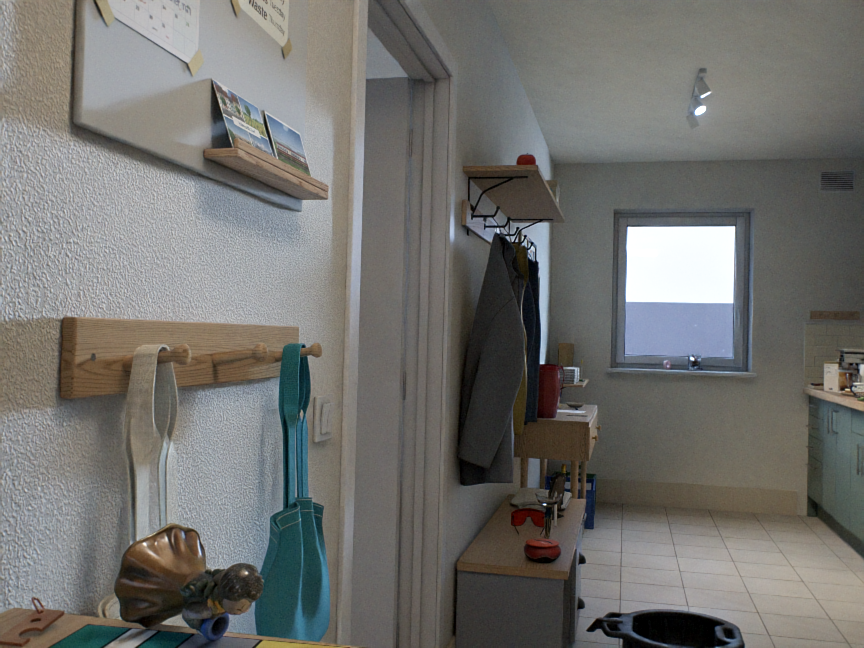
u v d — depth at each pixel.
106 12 0.910
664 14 3.481
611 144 5.817
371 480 2.679
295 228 1.478
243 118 1.211
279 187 1.346
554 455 4.309
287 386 1.331
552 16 3.534
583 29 3.673
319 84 1.576
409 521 2.694
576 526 3.510
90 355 0.890
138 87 0.977
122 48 0.945
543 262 5.833
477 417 2.848
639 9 3.435
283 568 1.278
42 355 0.844
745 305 6.364
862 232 6.005
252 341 1.275
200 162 1.122
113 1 0.923
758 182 6.169
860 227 6.008
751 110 4.879
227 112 1.159
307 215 1.532
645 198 6.347
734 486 6.159
